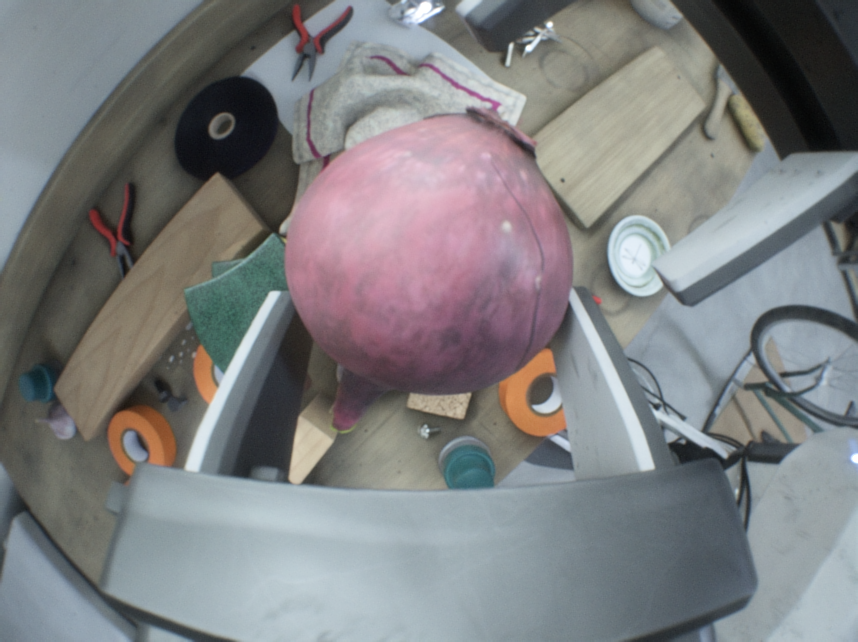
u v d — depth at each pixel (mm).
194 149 360
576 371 89
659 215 421
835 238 1393
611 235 394
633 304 425
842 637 92
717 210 429
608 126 390
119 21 214
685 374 1412
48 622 418
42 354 365
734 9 54
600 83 405
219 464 58
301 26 356
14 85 156
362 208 64
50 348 366
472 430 418
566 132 386
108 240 355
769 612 157
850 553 124
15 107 174
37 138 225
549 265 71
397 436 412
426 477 417
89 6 169
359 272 64
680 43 410
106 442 382
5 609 400
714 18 60
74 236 359
